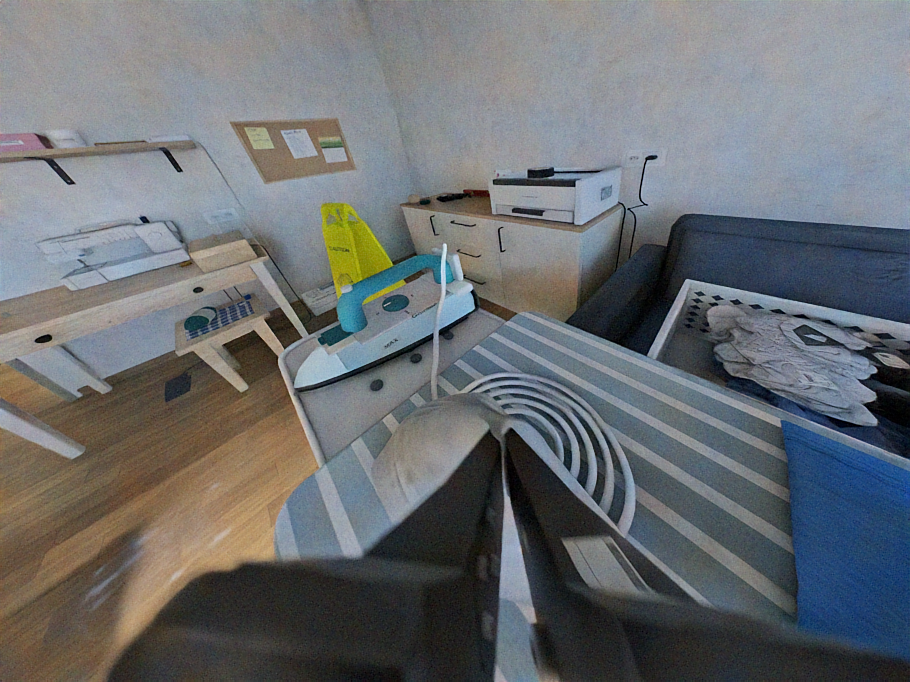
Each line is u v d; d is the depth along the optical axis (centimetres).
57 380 126.7
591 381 28.1
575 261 102.2
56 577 70.8
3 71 99.0
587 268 108.9
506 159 149.9
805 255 65.4
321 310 176.7
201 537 74.9
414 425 16.8
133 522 80.3
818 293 65.0
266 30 143.5
